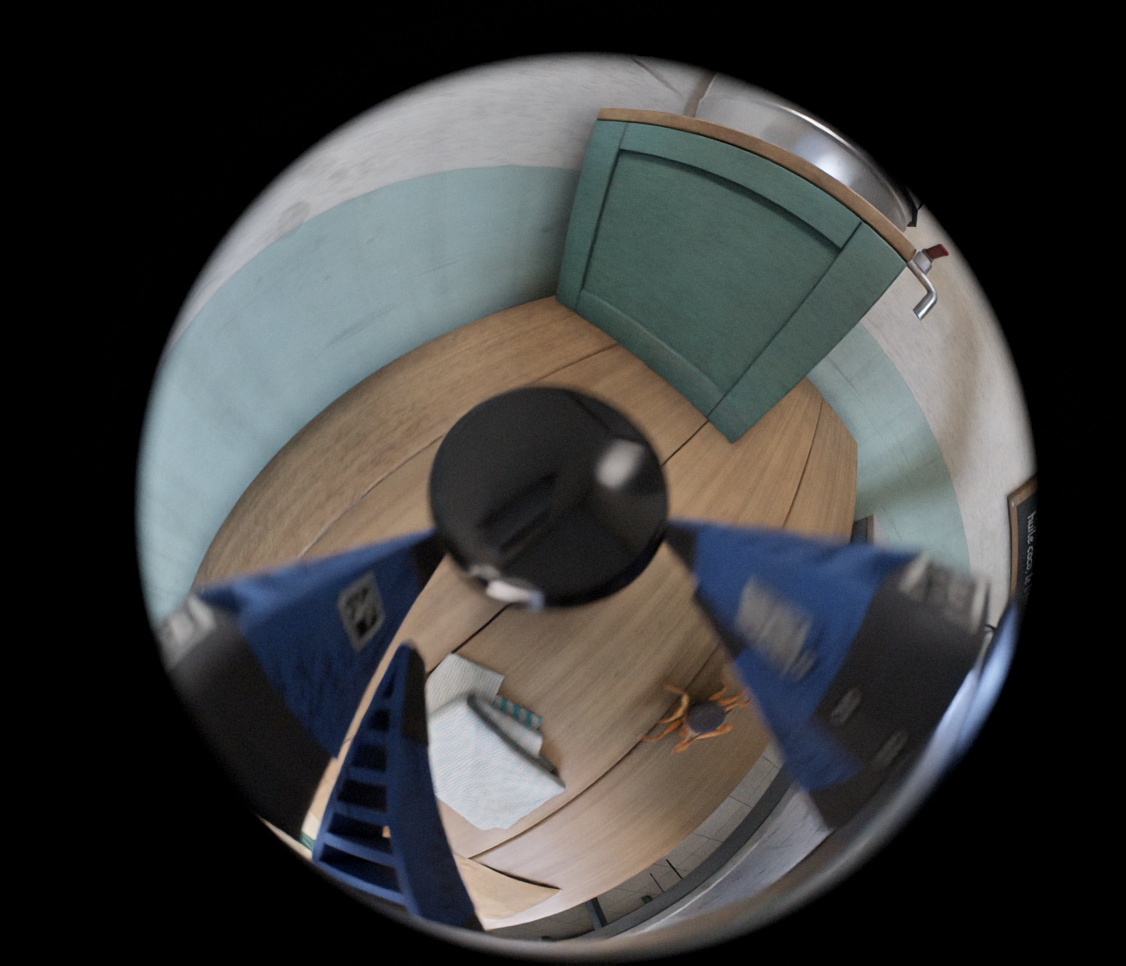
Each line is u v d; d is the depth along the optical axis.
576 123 0.075
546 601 0.073
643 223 0.169
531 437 0.089
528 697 0.158
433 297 0.209
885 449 0.376
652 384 0.289
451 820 0.098
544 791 0.118
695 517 0.236
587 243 0.220
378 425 0.203
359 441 0.193
